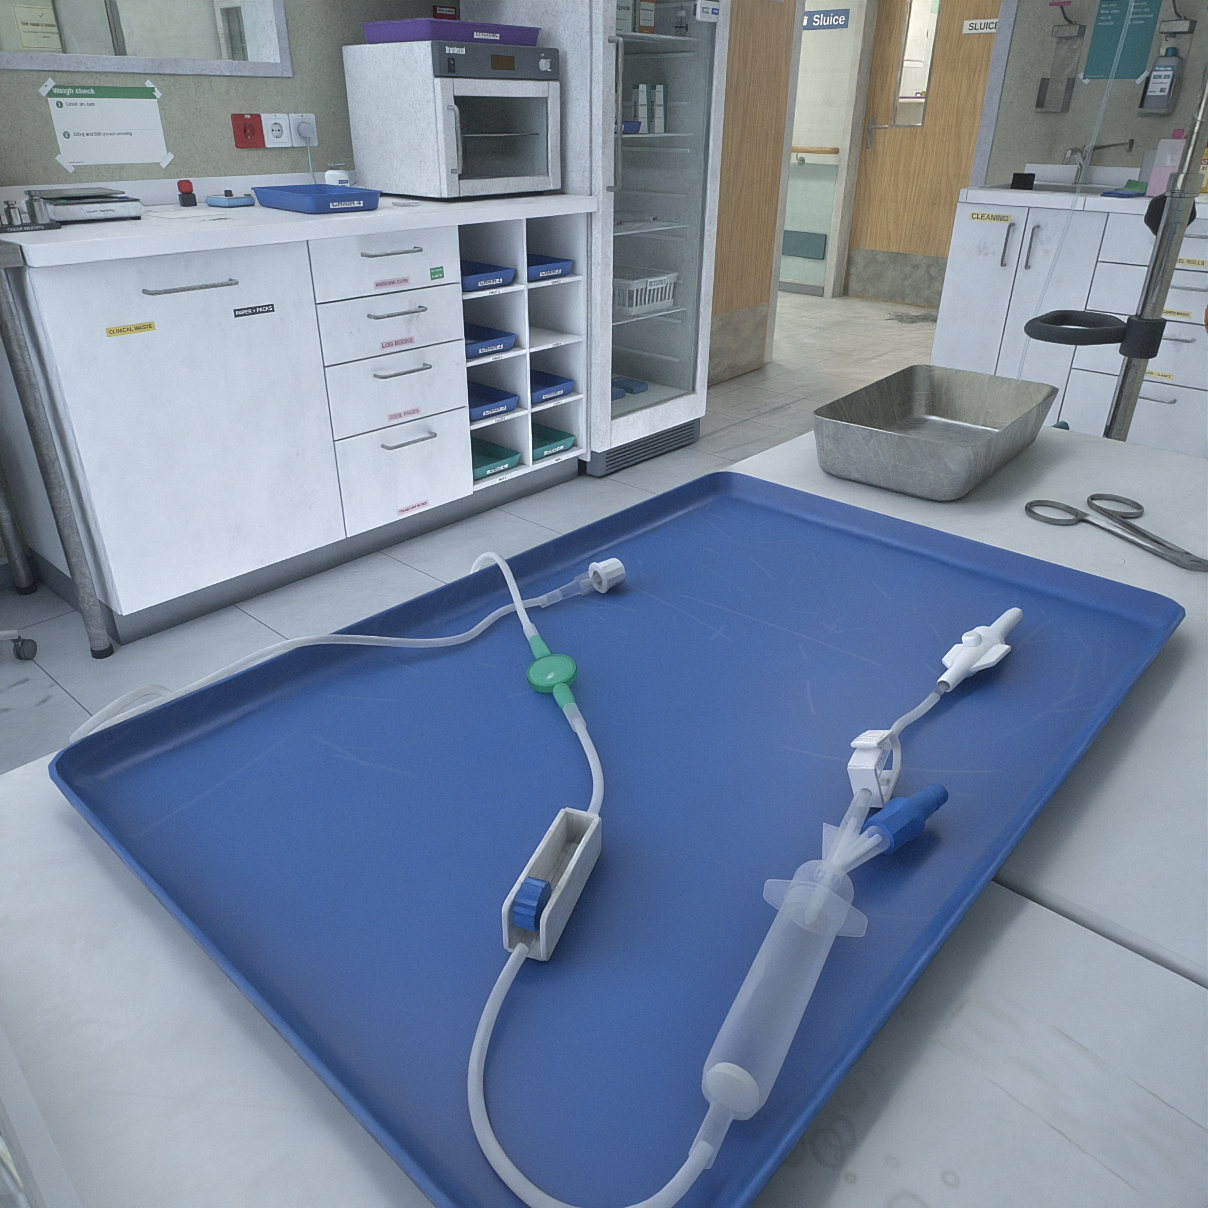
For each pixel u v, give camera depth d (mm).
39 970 286
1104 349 3046
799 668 438
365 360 2380
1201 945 298
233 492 2227
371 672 432
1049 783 357
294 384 2254
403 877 317
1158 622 472
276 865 322
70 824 343
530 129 2762
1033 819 324
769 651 451
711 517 598
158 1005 275
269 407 2225
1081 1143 240
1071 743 384
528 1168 231
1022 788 361
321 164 2733
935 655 449
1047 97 3409
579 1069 254
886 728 396
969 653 425
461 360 2611
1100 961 292
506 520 2894
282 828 338
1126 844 339
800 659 445
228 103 2488
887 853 320
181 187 2377
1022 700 415
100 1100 249
